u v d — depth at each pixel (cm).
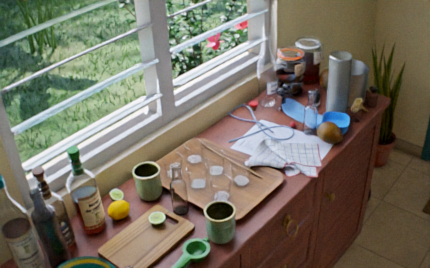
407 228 241.4
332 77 176.2
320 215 170.4
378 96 186.5
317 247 181.2
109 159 148.3
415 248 228.6
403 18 258.6
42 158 130.5
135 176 135.9
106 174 145.3
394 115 293.7
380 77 262.3
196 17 343.3
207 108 173.4
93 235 130.0
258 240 138.0
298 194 141.5
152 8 140.5
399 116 291.3
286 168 150.4
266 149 159.5
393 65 278.1
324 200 168.0
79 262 113.8
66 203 136.2
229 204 124.3
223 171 151.1
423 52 259.5
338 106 177.6
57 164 139.7
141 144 154.3
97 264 113.9
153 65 151.1
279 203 137.3
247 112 181.0
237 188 143.7
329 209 177.4
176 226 129.8
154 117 159.3
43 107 379.6
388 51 276.1
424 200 258.6
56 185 135.0
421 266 217.9
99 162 145.6
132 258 120.4
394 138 282.2
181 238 126.2
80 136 139.1
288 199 138.5
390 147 276.4
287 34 198.7
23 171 124.1
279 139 164.1
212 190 143.6
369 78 293.6
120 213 132.1
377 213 253.7
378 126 190.3
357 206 207.2
